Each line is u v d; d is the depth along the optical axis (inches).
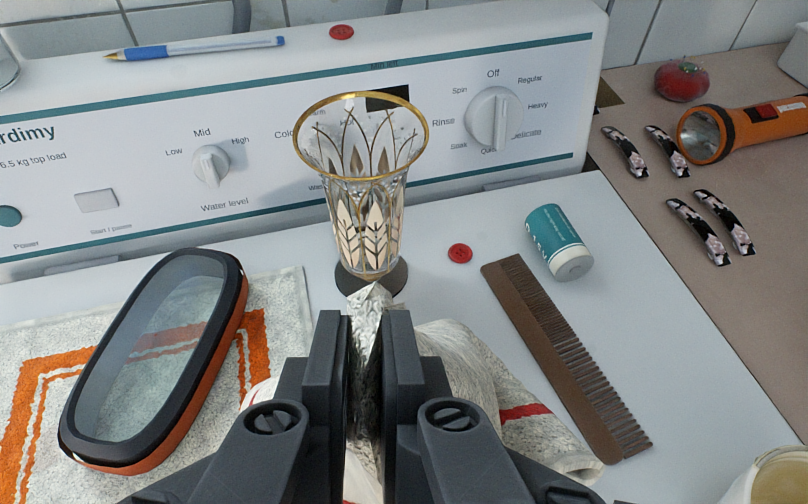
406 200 20.33
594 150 22.84
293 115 17.09
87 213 17.24
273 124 17.10
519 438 10.21
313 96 16.89
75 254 18.02
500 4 18.40
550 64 18.41
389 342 4.39
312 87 16.71
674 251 19.20
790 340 16.85
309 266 17.14
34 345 15.07
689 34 26.76
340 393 3.66
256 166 17.81
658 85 24.95
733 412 14.07
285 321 15.63
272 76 16.22
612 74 26.69
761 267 18.75
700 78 24.24
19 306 16.09
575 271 16.28
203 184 17.69
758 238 19.63
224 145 17.08
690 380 14.65
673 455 13.33
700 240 19.55
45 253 17.68
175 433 12.69
